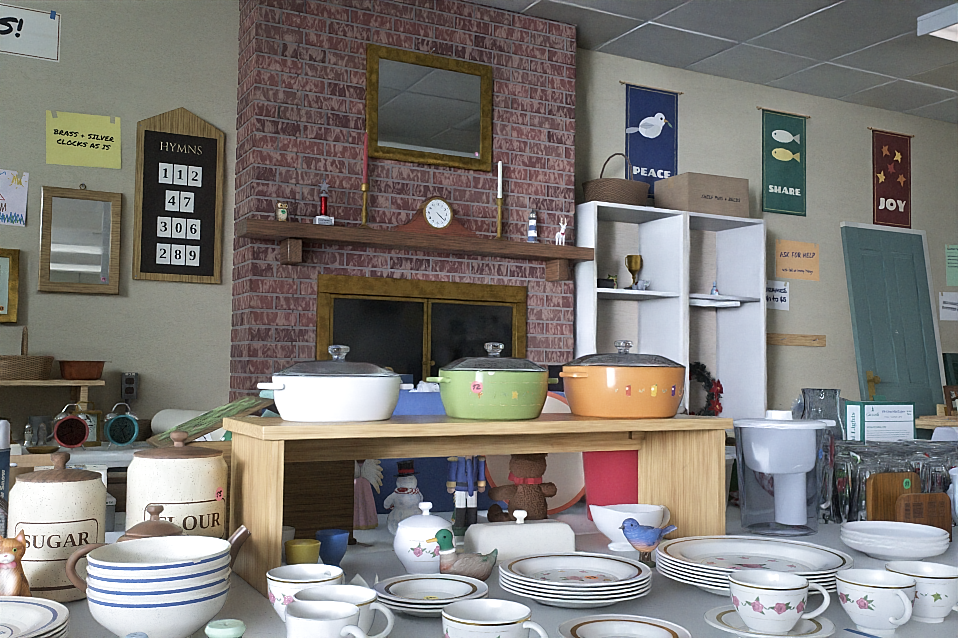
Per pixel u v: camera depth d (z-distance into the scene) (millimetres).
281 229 3784
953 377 6244
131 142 3957
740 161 5557
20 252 3744
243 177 4022
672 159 5296
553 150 4591
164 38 4038
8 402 3703
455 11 4367
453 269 4309
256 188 3895
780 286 5666
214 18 4141
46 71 3816
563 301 4582
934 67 5319
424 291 4209
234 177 4153
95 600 982
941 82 5568
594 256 4575
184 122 4044
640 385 1522
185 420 3508
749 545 1415
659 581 1350
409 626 1098
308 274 3985
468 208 4357
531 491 1766
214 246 4081
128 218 3939
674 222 4901
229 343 4113
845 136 5982
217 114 4129
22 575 1115
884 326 5858
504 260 4436
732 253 5305
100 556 1050
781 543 1412
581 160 5025
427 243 4085
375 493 1917
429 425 1325
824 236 5858
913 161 6276
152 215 3966
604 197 4747
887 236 6012
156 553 1104
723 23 4660
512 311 4428
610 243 5080
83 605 1178
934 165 6374
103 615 978
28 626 998
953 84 5605
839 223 5925
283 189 3948
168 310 3998
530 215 4418
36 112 3792
